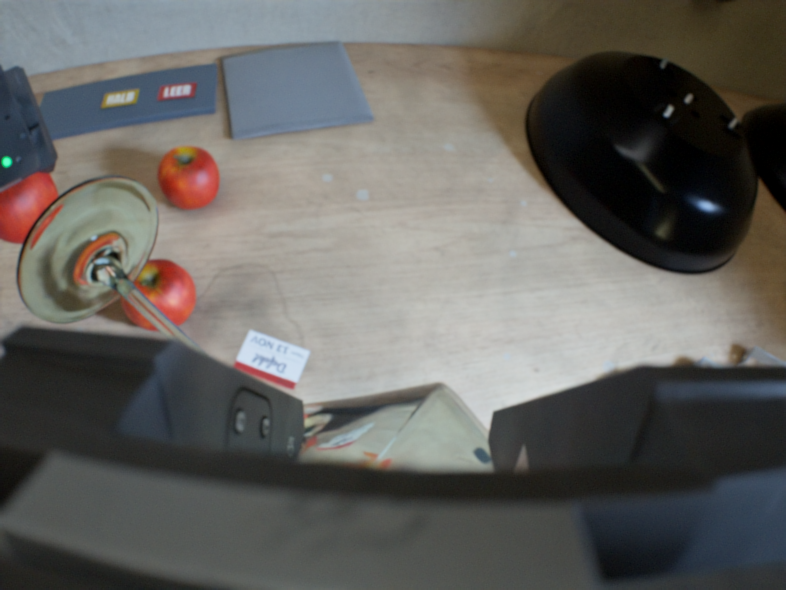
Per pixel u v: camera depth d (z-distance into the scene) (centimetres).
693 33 68.5
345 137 57.4
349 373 44.1
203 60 62.1
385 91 62.2
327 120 57.1
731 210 48.7
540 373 46.2
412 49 67.7
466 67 67.2
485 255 51.7
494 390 44.9
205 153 47.1
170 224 49.1
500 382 45.3
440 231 52.4
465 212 54.1
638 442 5.2
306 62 62.3
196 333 44.0
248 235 49.5
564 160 54.5
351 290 47.9
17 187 29.7
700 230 49.5
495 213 54.6
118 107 54.9
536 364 46.6
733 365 5.2
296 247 49.5
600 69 54.1
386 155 56.7
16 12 50.5
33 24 52.6
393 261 50.0
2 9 49.7
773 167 64.8
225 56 61.9
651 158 48.4
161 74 58.4
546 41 70.6
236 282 46.9
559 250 53.3
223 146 54.8
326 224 51.2
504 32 68.7
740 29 67.4
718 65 75.1
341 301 47.3
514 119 62.8
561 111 55.2
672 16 65.4
